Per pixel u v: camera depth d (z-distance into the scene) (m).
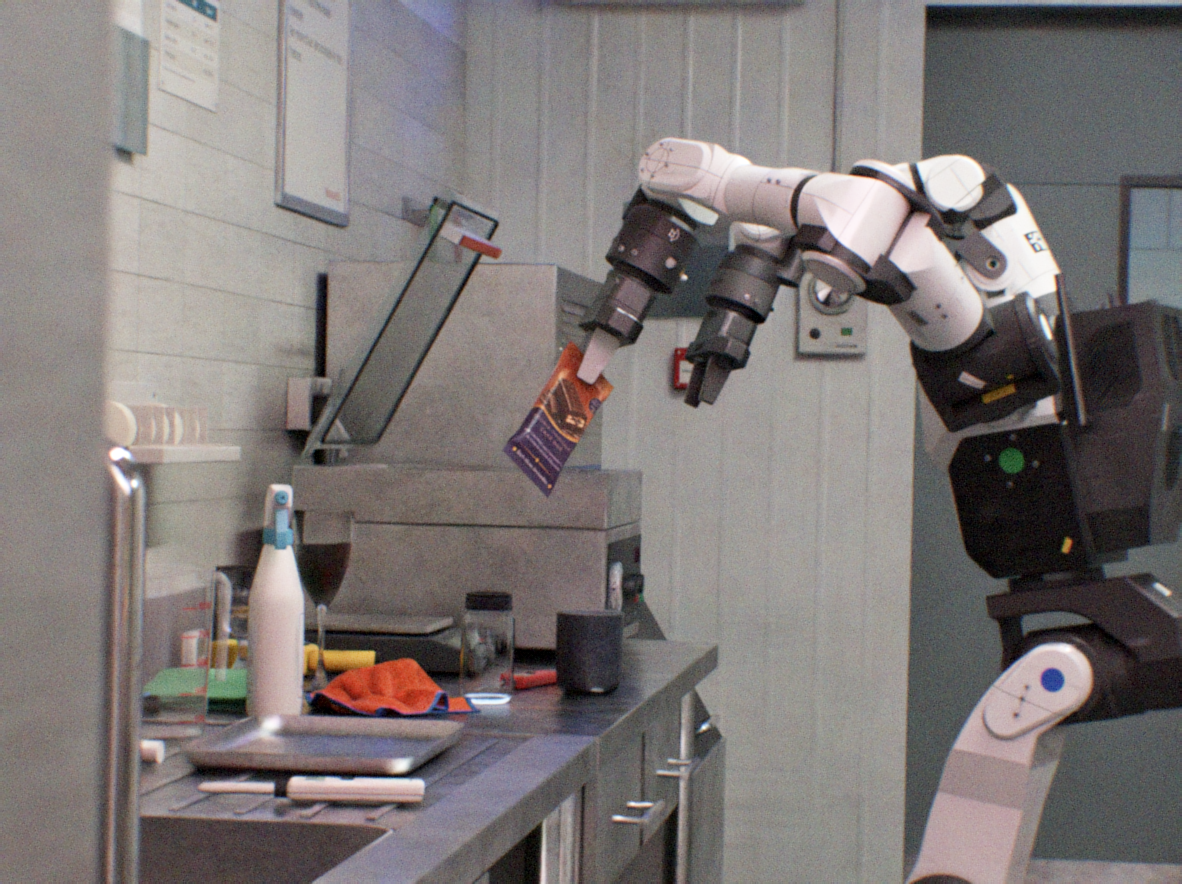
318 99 4.405
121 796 1.121
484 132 5.669
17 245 0.364
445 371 4.394
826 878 5.585
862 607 5.567
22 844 0.372
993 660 5.689
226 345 3.921
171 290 3.648
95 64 0.394
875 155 5.552
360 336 4.414
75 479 0.390
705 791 4.554
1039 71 5.660
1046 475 3.206
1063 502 3.204
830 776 5.581
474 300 4.386
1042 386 3.106
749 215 3.002
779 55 5.578
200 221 3.774
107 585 1.120
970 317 3.021
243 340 4.011
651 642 4.247
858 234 2.899
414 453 4.403
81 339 0.391
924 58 5.622
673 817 4.237
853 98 5.558
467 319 4.388
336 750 2.750
